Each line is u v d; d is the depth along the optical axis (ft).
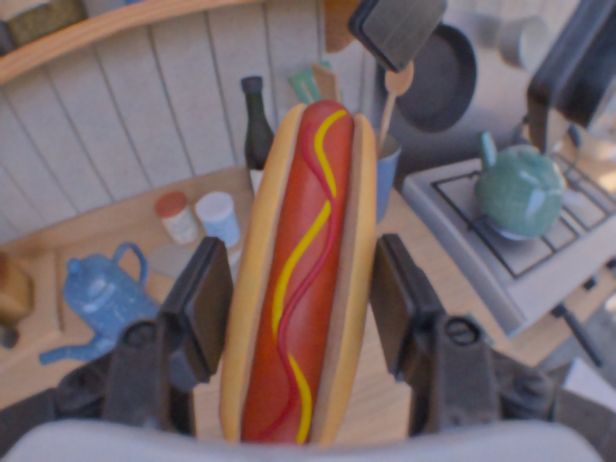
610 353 3.200
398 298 0.232
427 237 1.628
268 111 1.681
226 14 1.176
